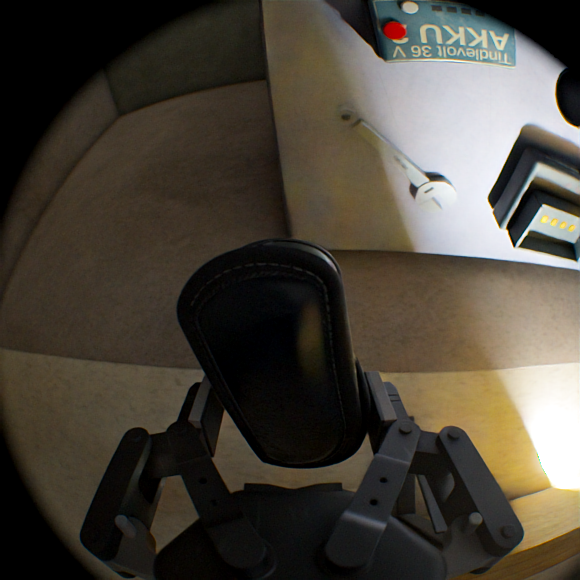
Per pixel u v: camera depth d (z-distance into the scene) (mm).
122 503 70
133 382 412
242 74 868
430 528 232
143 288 483
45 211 636
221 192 583
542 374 416
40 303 477
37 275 515
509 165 324
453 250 495
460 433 110
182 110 821
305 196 402
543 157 268
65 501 309
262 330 96
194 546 65
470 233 454
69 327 451
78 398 394
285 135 312
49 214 624
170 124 772
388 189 388
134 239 537
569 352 428
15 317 463
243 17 622
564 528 134
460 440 108
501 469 357
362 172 364
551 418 384
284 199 408
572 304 470
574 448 358
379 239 481
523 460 360
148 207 578
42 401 384
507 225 366
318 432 131
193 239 528
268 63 224
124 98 829
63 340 439
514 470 355
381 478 88
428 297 472
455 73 223
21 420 360
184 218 554
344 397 122
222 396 121
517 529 69
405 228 455
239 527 66
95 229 563
